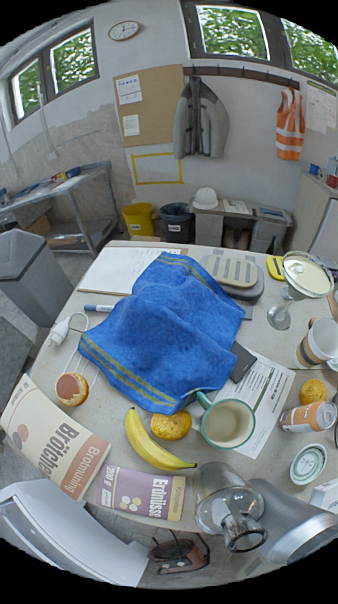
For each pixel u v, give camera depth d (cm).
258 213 135.8
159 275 53.8
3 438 67.0
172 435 25.6
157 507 16.3
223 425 27.7
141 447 23.8
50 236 193.6
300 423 18.8
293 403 28.0
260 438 24.9
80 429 26.7
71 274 173.0
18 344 93.9
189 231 171.7
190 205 149.8
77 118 109.2
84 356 38.6
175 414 27.9
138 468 23.4
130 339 38.7
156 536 33.0
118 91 86.3
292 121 72.0
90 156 145.4
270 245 150.0
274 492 11.7
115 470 22.2
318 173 93.9
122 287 52.6
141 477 21.2
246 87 68.1
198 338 34.6
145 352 37.3
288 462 19.7
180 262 54.2
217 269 48.5
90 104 97.3
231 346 36.8
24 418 24.2
